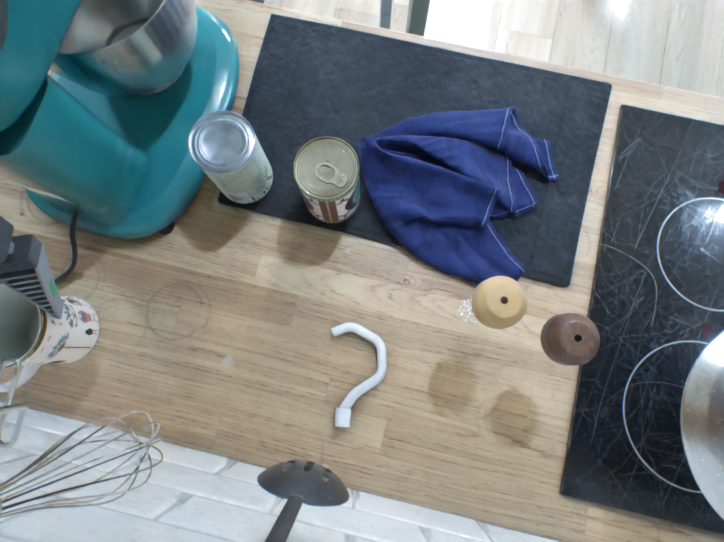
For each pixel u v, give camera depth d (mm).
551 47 1697
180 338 628
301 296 636
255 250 647
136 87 567
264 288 638
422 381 616
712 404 449
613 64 1683
